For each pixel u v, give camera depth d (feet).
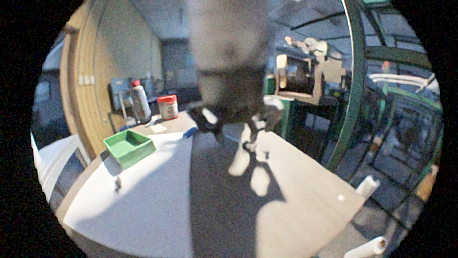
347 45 9.582
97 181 0.318
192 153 0.690
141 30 5.993
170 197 0.370
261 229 0.267
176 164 0.576
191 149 0.734
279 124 2.525
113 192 0.305
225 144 0.805
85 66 1.903
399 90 1.062
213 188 0.441
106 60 3.246
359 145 4.997
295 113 4.215
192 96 18.847
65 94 1.269
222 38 0.209
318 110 3.889
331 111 3.346
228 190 0.434
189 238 0.225
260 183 0.468
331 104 2.804
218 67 0.274
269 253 0.184
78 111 1.986
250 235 0.248
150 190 0.382
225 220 0.303
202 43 0.228
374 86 0.823
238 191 0.429
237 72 0.259
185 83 17.590
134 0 2.623
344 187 0.364
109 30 2.440
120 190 0.331
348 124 0.878
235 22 0.182
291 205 0.344
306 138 3.571
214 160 0.631
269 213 0.324
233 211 0.338
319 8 4.698
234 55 0.245
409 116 4.349
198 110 0.535
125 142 0.745
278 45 16.936
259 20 0.192
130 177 0.424
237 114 0.531
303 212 0.305
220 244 0.218
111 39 2.973
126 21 3.470
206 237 0.237
